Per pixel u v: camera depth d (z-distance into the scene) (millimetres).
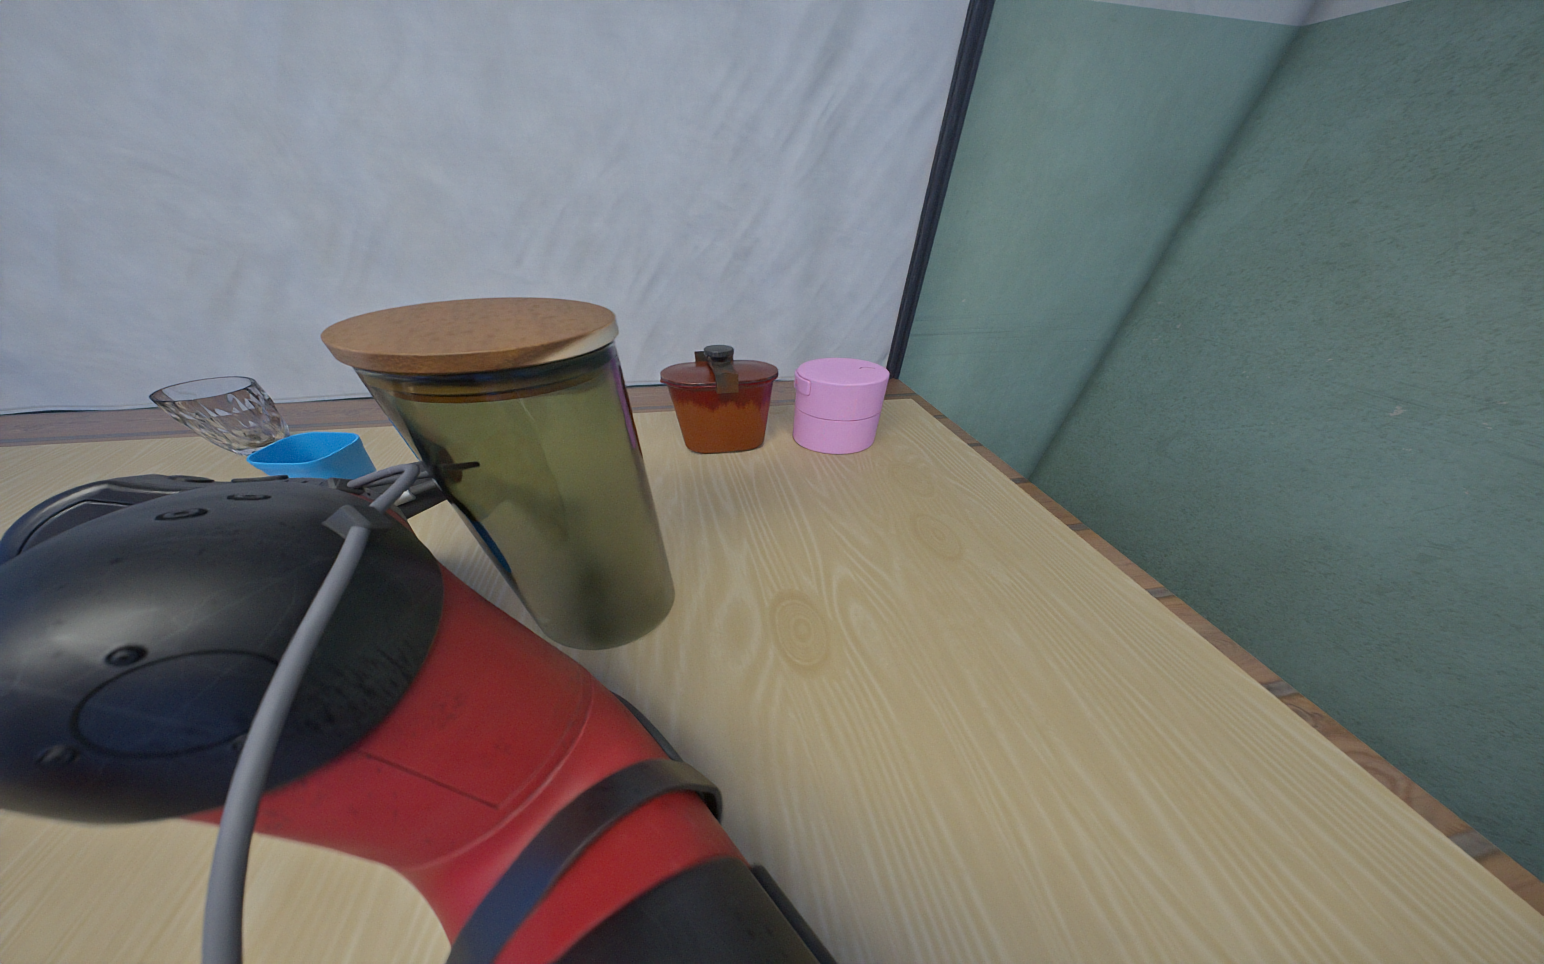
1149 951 205
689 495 501
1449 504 635
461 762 132
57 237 516
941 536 450
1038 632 354
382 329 179
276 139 494
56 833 233
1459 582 638
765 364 541
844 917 212
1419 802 260
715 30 490
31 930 203
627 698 301
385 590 122
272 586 104
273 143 495
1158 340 967
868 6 501
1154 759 275
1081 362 1096
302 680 104
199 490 142
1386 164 639
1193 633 356
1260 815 251
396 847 130
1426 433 644
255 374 653
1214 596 945
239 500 128
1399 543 686
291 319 618
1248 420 840
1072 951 204
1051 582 400
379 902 213
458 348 161
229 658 96
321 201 538
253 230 545
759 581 393
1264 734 290
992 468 565
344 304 613
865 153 597
